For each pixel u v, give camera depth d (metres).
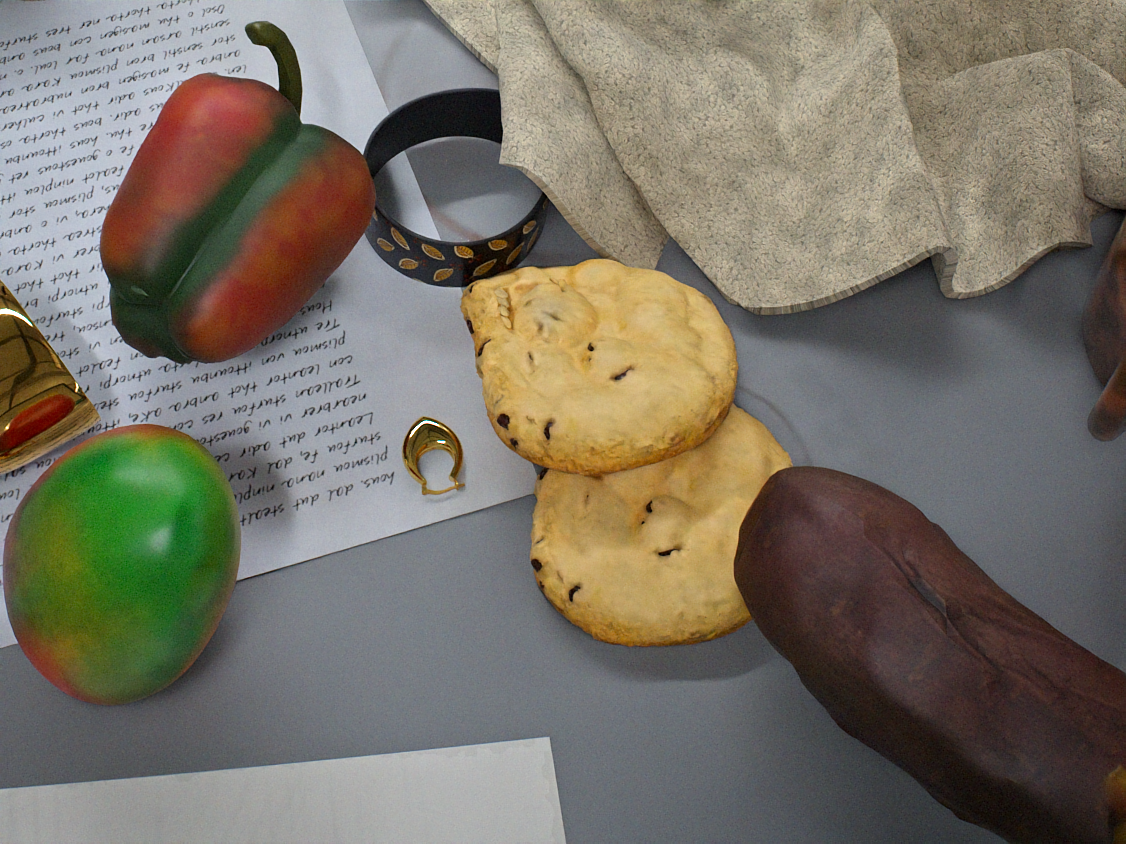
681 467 0.634
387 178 0.710
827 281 0.678
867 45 0.717
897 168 0.682
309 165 0.632
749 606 0.582
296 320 0.676
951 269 0.674
